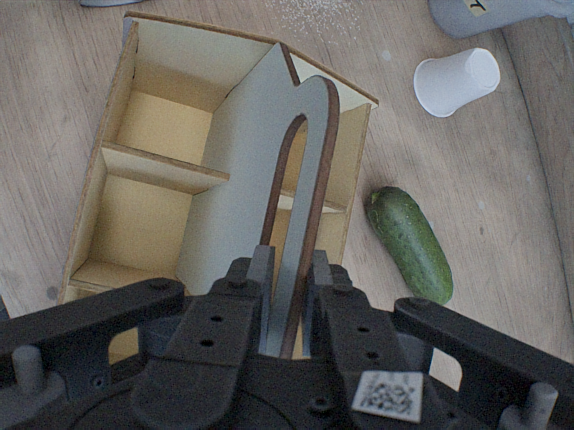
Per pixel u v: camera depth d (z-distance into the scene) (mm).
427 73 443
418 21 465
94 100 333
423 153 459
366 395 51
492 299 497
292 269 127
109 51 338
